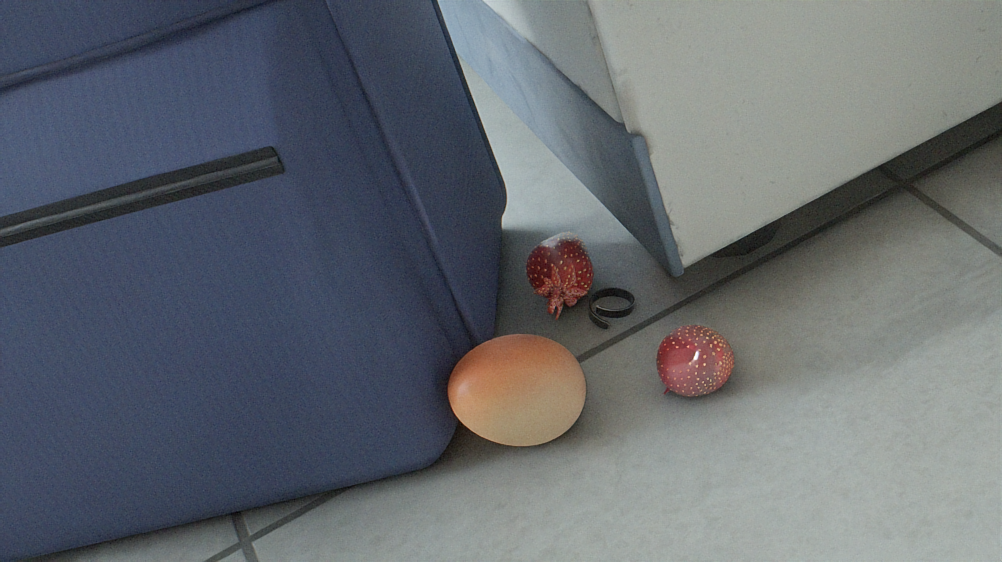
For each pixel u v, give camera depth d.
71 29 0.368
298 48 0.397
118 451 0.430
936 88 0.566
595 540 0.452
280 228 0.403
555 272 0.539
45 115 0.374
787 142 0.527
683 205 0.507
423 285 0.472
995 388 0.493
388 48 0.453
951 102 0.576
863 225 0.586
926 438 0.476
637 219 0.525
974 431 0.476
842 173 0.554
